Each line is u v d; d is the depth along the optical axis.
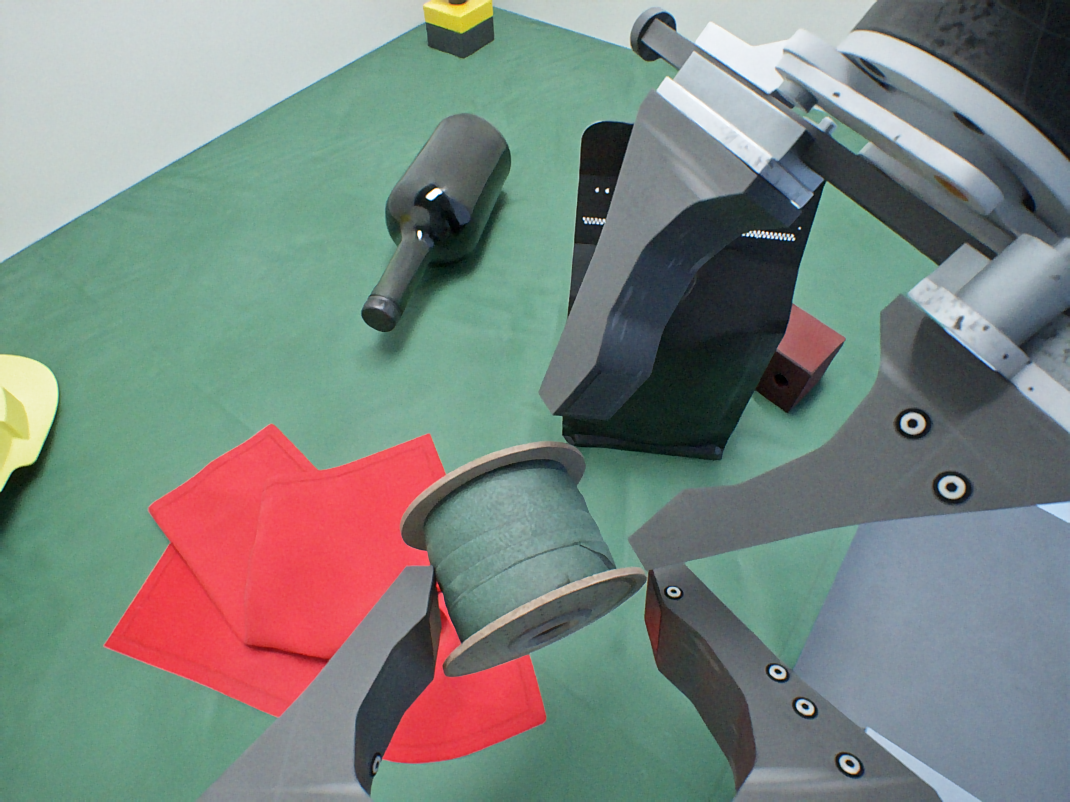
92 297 0.541
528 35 0.823
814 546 0.392
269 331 0.512
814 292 0.526
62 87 0.543
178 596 0.379
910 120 0.098
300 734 0.125
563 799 0.314
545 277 0.543
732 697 0.138
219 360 0.494
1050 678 0.970
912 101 0.098
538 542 0.158
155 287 0.547
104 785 0.320
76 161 0.583
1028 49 0.081
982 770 0.898
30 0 0.492
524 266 0.552
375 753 0.141
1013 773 0.894
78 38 0.534
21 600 0.380
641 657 0.354
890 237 0.566
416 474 0.428
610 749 0.327
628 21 0.769
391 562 0.387
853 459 0.105
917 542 1.114
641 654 0.355
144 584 0.384
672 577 0.169
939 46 0.087
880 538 1.121
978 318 0.083
